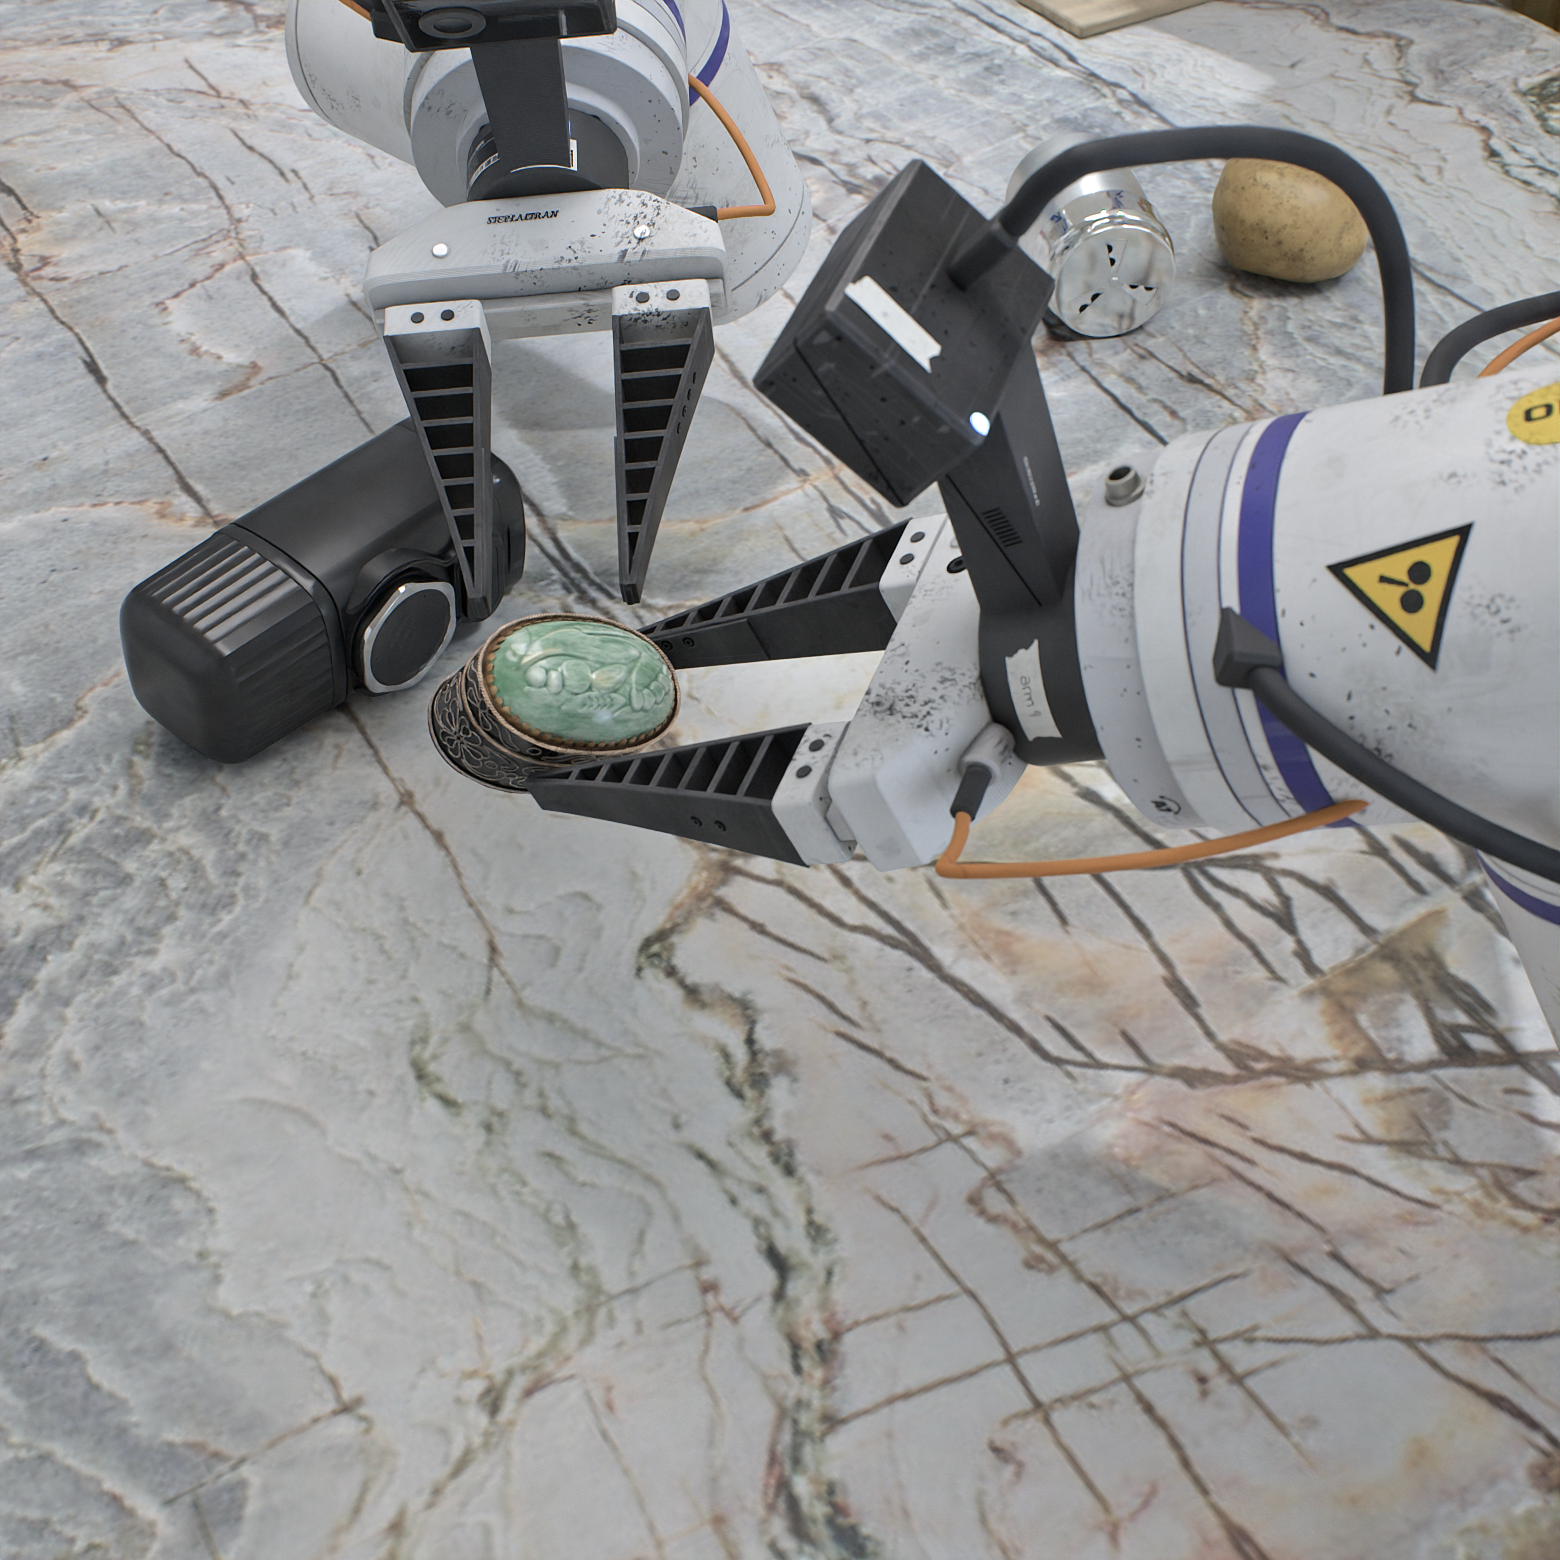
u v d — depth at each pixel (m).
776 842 0.566
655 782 0.592
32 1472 0.612
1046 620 0.537
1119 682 0.506
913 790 0.541
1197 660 0.491
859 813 0.543
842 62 1.262
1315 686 0.479
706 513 0.941
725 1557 0.590
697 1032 0.727
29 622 0.892
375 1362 0.636
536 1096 0.708
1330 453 0.486
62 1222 0.674
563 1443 0.616
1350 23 1.290
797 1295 0.651
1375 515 0.470
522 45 0.682
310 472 0.967
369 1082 0.713
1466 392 0.482
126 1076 0.716
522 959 0.752
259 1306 0.651
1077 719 0.539
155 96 1.243
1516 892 0.518
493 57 0.685
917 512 0.939
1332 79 1.237
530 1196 0.679
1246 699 0.488
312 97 0.988
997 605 0.544
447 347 0.714
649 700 0.634
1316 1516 0.597
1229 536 0.489
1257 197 1.028
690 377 0.697
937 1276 0.655
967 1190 0.678
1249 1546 0.591
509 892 0.775
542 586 0.905
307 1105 0.706
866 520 0.935
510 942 0.758
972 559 0.535
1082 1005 0.733
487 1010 0.735
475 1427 0.620
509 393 1.012
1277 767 0.495
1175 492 0.504
